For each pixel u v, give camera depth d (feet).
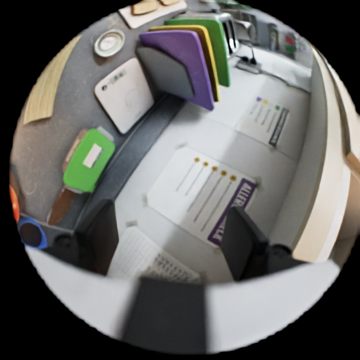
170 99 1.999
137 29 1.043
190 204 1.554
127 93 1.481
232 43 1.495
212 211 1.489
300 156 1.438
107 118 1.501
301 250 0.351
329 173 0.398
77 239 0.173
